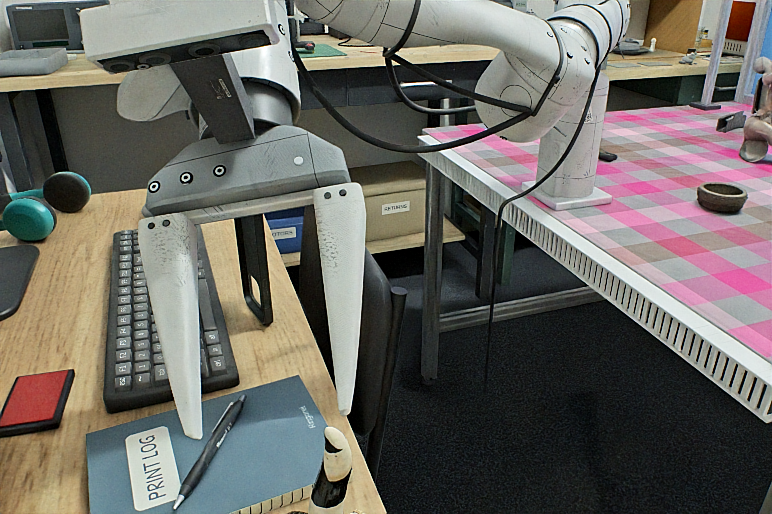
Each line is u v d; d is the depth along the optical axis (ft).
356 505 1.654
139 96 1.247
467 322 5.752
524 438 5.257
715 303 2.444
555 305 6.020
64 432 1.908
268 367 2.214
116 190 7.326
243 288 2.611
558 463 4.991
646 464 4.968
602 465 4.965
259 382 2.136
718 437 5.234
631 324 6.865
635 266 2.739
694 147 4.434
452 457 5.064
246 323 2.479
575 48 1.893
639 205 3.405
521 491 4.732
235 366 2.152
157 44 0.923
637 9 8.188
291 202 1.240
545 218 3.267
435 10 1.689
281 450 1.778
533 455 5.075
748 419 5.433
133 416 1.977
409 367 6.178
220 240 3.203
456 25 1.715
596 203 3.396
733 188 3.379
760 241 2.972
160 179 1.225
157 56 0.947
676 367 6.140
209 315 2.413
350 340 1.100
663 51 7.994
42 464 1.785
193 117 1.338
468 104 8.350
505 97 1.930
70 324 2.475
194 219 1.245
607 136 4.701
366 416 2.341
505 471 4.920
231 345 2.340
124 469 1.710
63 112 6.777
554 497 4.675
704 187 3.415
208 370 2.121
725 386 2.183
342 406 1.063
